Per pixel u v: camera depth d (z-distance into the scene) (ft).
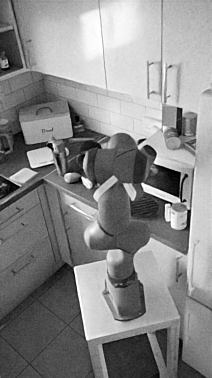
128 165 3.732
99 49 5.729
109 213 3.895
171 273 6.122
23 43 6.921
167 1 4.581
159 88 5.339
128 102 7.354
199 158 4.174
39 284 8.833
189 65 4.826
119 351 6.490
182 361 7.086
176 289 6.267
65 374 7.093
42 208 7.662
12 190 6.889
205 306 5.605
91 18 5.522
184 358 6.849
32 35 6.630
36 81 8.715
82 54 6.032
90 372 7.078
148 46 5.099
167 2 4.587
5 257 7.338
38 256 8.107
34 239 7.810
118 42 5.412
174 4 4.540
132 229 4.443
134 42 5.222
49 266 8.537
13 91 8.325
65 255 8.519
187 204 5.921
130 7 4.977
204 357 6.349
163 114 6.171
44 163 7.460
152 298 5.120
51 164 7.532
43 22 6.265
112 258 4.750
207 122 3.856
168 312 4.923
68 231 7.905
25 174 7.237
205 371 6.572
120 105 7.547
